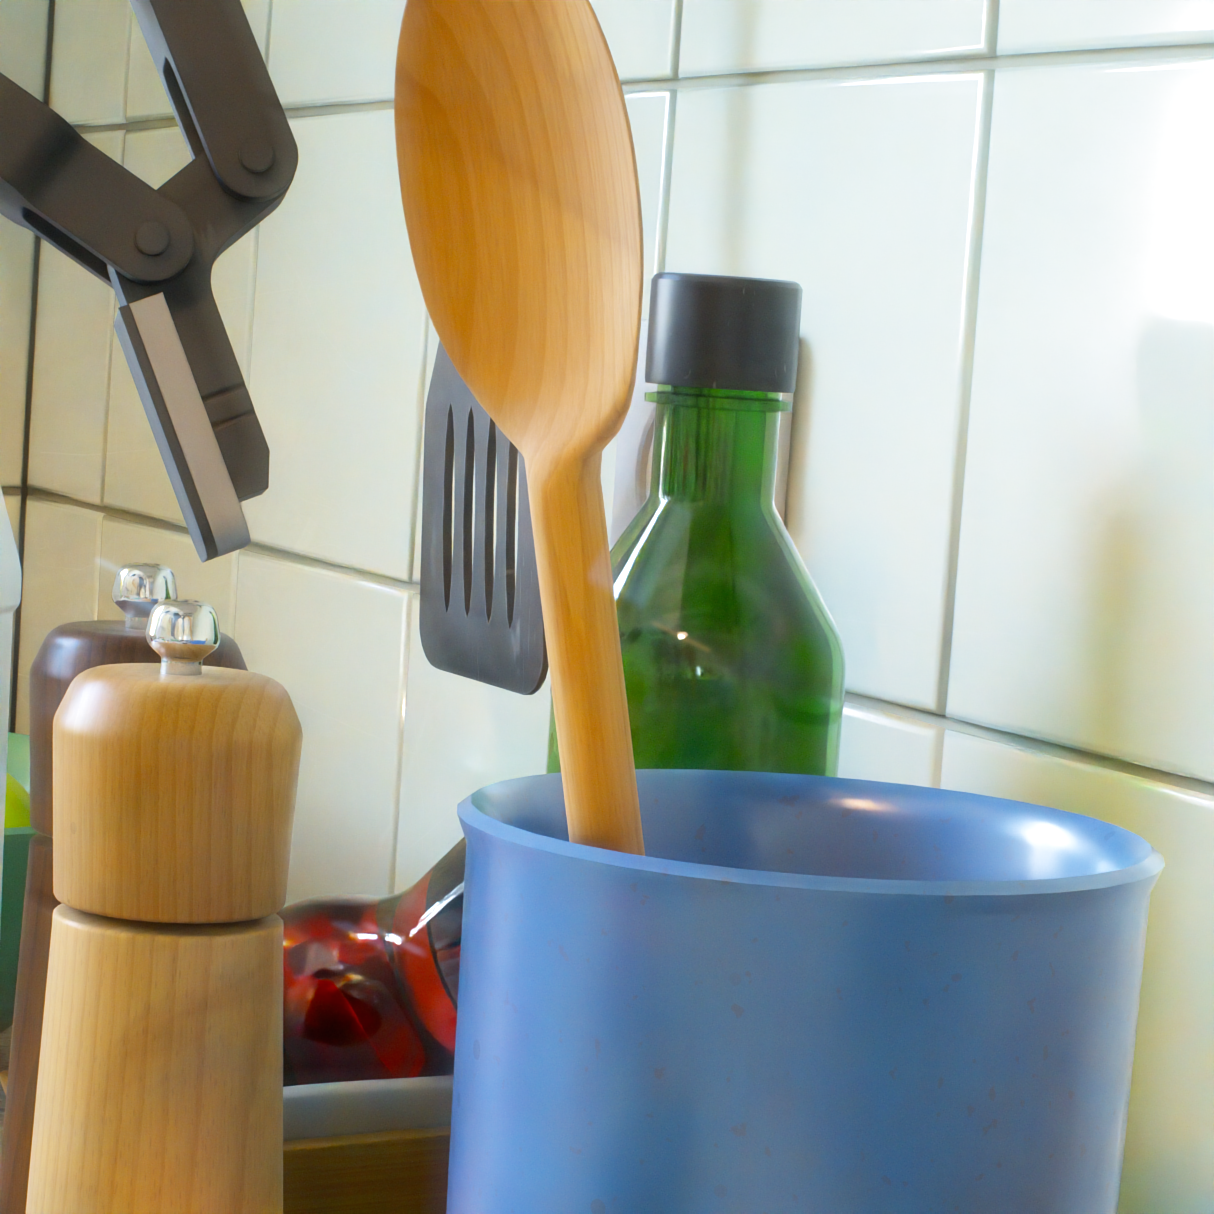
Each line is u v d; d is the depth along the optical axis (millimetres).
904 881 500
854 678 784
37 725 699
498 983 531
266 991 627
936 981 503
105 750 609
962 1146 509
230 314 1158
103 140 1286
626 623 889
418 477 1016
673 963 505
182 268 460
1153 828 679
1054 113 711
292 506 1104
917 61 765
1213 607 661
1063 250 708
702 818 607
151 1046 614
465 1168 544
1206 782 668
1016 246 724
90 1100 617
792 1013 502
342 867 1064
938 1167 508
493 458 845
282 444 1113
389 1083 806
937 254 753
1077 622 703
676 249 864
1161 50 681
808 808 610
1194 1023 666
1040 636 716
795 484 809
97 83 1294
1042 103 715
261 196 462
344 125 1068
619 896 509
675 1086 507
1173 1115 672
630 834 517
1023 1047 512
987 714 734
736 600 816
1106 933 523
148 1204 616
